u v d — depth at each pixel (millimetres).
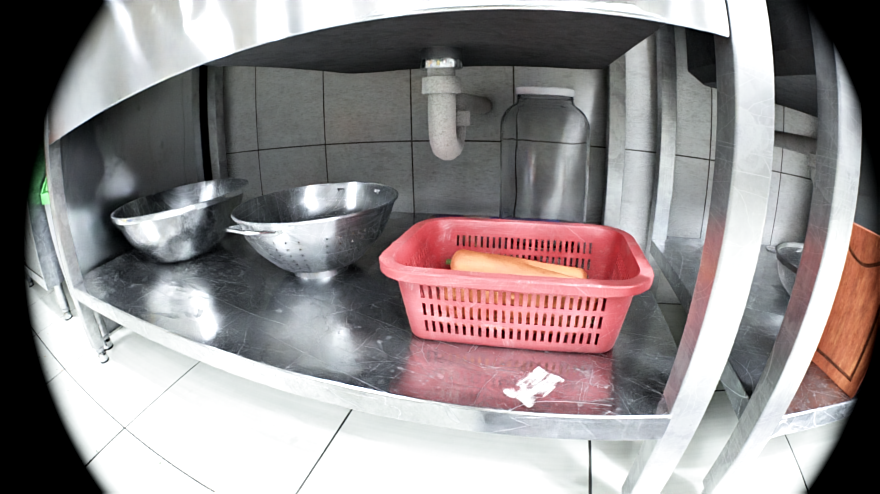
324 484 460
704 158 803
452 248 576
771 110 198
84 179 592
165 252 622
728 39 197
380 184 746
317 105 979
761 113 202
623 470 468
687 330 300
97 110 345
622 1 205
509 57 585
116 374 597
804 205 749
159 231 577
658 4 198
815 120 658
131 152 742
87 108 351
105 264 663
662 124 753
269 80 982
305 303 535
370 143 985
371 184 732
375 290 577
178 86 865
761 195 222
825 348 318
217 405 588
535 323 439
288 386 393
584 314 388
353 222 536
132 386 577
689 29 553
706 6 188
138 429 470
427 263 544
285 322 482
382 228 614
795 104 490
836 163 191
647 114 807
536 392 358
